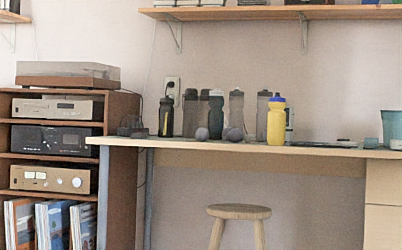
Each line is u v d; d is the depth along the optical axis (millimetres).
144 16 3375
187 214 3305
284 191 3168
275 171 3110
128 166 3199
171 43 3333
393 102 3027
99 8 3446
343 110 3091
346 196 3085
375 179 2434
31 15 3560
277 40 3180
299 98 3149
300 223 3145
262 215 2667
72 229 3042
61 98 3507
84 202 3394
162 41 3347
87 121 3000
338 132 3097
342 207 3090
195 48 3297
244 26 3227
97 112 3021
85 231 3082
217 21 3265
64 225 3222
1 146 3119
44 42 3537
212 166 3197
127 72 3400
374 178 2435
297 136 3151
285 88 3168
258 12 2961
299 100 3149
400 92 3019
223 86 3255
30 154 3086
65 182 3001
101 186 2700
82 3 3474
